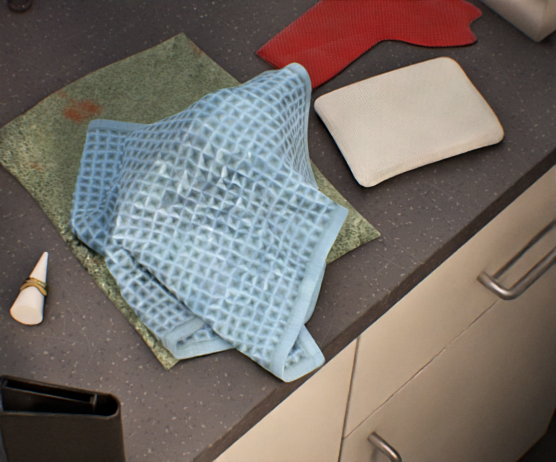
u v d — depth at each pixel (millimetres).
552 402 1887
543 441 2088
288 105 1122
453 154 1213
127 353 1109
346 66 1273
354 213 1184
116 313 1128
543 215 1334
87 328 1120
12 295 1134
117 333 1118
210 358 1109
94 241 1143
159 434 1072
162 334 1099
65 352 1107
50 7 1302
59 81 1255
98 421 968
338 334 1125
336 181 1205
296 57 1272
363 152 1199
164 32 1290
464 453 1695
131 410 1082
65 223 1169
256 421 1107
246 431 1105
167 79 1257
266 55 1271
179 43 1279
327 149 1224
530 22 1288
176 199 1099
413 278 1168
